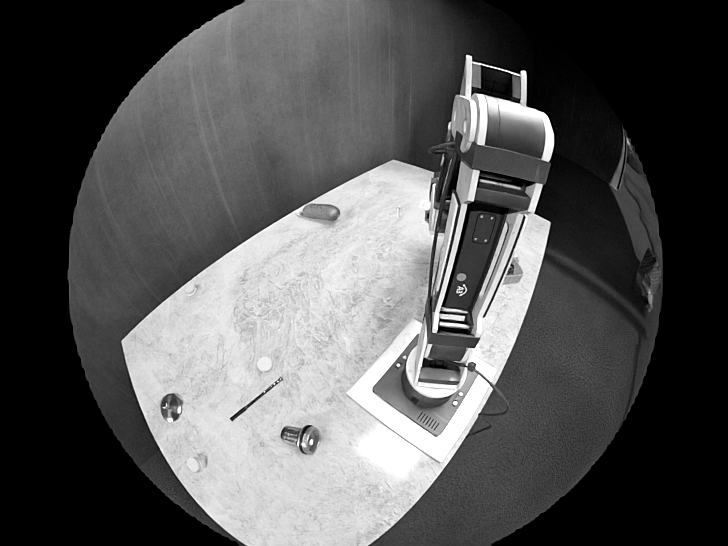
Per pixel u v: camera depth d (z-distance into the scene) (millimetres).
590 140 3046
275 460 325
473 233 239
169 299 563
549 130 124
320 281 599
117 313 481
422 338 320
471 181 163
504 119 130
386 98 937
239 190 686
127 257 469
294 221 777
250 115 576
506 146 140
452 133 220
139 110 300
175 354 452
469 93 167
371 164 1107
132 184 402
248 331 503
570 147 3551
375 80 832
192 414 363
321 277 608
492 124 133
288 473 310
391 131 1085
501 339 472
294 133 726
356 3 506
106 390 443
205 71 387
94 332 398
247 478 294
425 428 346
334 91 736
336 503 277
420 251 664
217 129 526
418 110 1149
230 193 666
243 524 217
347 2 483
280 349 475
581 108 2729
